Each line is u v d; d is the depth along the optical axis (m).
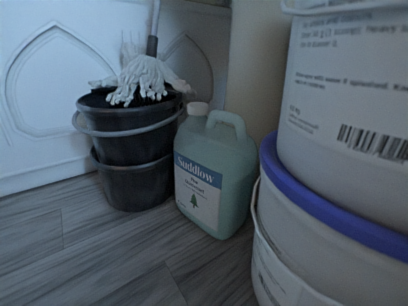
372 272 0.171
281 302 0.274
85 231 0.481
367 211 0.170
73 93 0.589
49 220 0.510
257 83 0.456
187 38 0.744
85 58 0.576
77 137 0.637
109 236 0.469
